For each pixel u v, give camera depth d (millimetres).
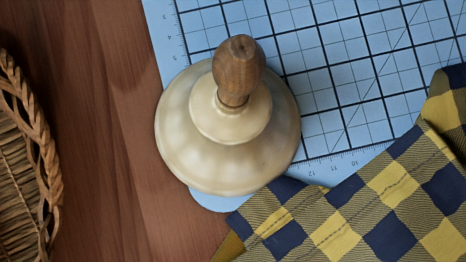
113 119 765
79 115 765
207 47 774
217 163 735
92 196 755
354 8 782
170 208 755
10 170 751
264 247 746
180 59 772
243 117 704
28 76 769
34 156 744
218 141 708
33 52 772
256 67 620
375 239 738
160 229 752
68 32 776
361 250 739
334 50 776
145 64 773
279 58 774
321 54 775
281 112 747
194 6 779
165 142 752
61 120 764
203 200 754
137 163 760
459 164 748
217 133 706
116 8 780
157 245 750
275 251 746
